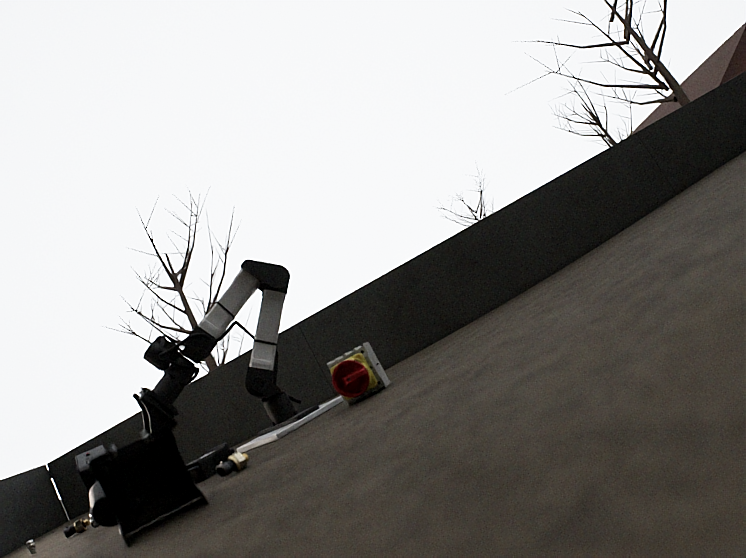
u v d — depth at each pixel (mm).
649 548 64
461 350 645
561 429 148
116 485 402
